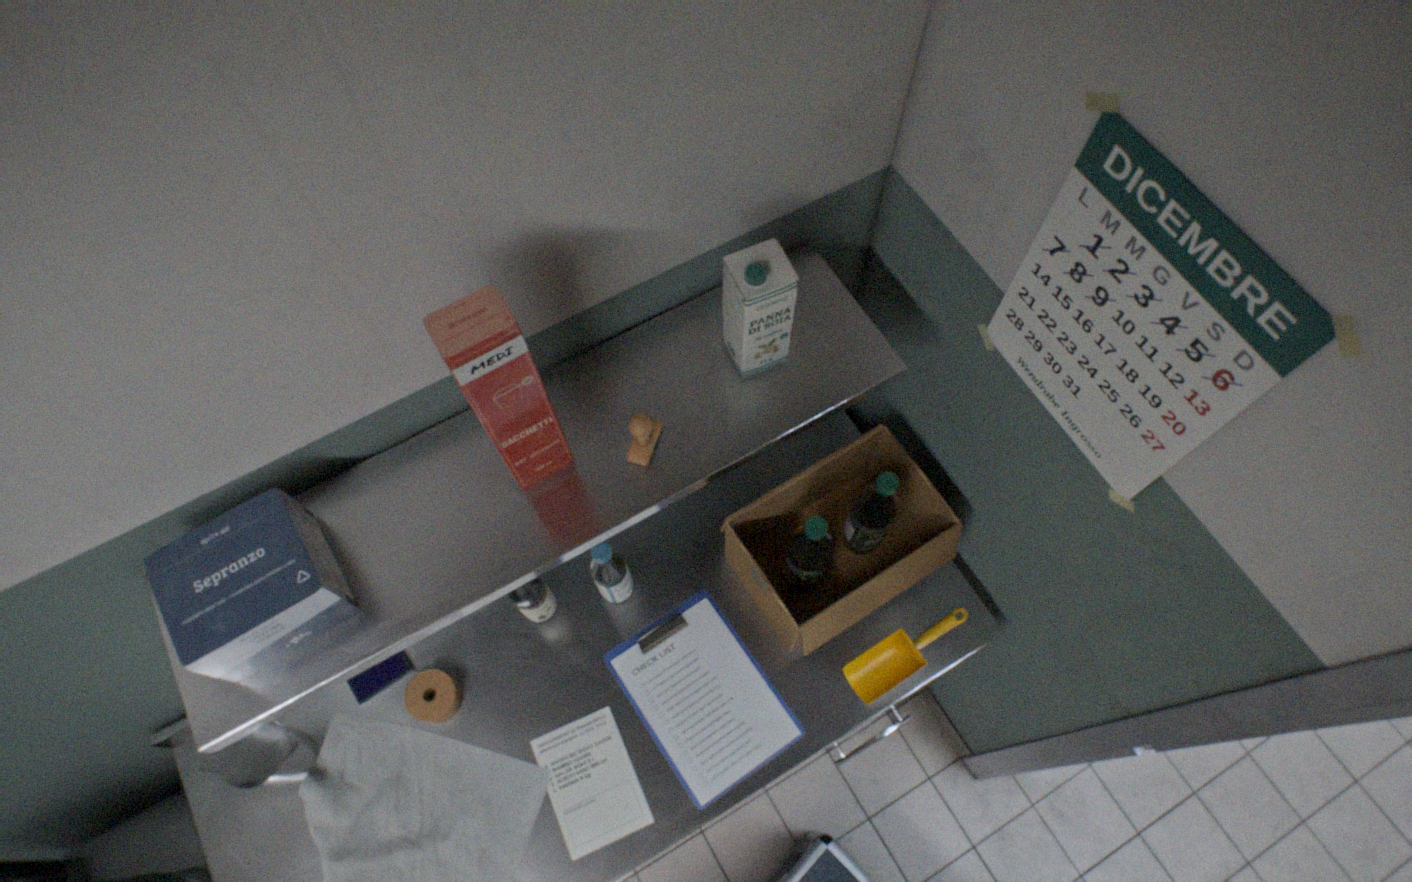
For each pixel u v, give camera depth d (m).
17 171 0.591
